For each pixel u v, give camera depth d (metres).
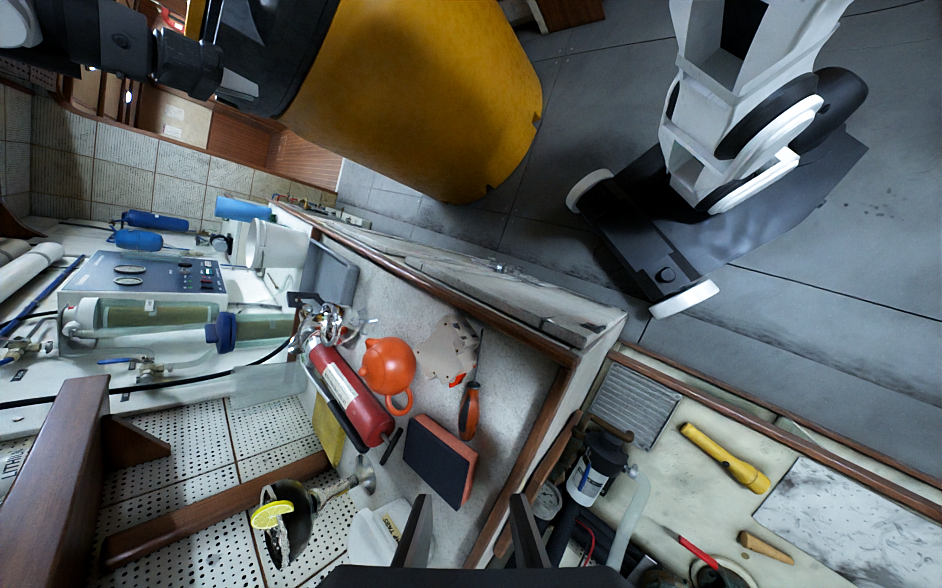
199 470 0.481
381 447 0.434
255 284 1.415
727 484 0.484
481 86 0.887
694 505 0.516
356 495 0.482
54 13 0.211
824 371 0.615
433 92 0.807
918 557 0.321
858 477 0.359
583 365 0.267
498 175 1.287
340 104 0.742
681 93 0.356
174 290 0.865
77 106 1.674
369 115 0.798
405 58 0.693
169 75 0.311
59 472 0.276
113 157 1.487
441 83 0.798
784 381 0.669
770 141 0.313
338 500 0.523
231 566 0.367
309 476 0.535
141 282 0.829
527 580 0.068
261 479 0.486
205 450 0.522
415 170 1.121
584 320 0.346
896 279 0.535
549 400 0.229
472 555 0.272
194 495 0.438
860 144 0.494
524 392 0.271
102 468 0.389
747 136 0.323
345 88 0.702
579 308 0.528
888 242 0.546
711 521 0.494
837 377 0.598
